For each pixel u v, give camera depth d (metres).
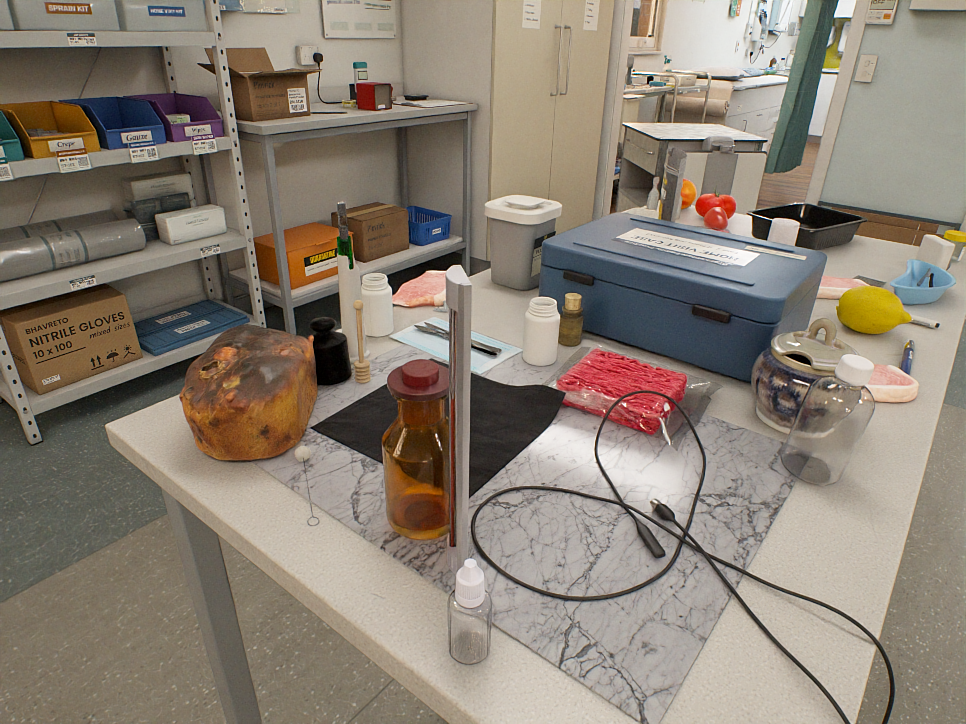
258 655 1.358
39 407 1.991
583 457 0.677
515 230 1.064
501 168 3.190
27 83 2.041
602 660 0.457
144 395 2.299
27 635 1.385
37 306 2.026
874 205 3.184
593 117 3.737
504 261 1.105
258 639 1.393
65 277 1.959
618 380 0.761
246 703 0.948
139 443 0.685
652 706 0.426
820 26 4.817
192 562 0.791
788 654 0.461
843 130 3.153
